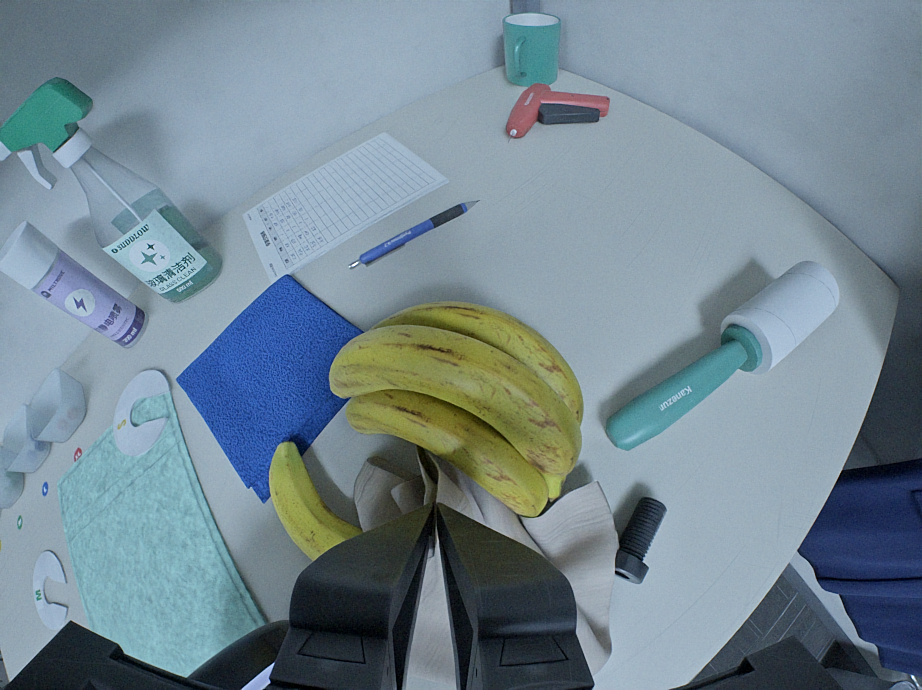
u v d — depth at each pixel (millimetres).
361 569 66
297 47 312
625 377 244
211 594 209
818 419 200
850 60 158
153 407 289
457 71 460
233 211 400
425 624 184
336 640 52
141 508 246
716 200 305
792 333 187
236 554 225
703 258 277
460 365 148
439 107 433
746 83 273
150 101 254
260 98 333
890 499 202
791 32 189
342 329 285
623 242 295
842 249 258
